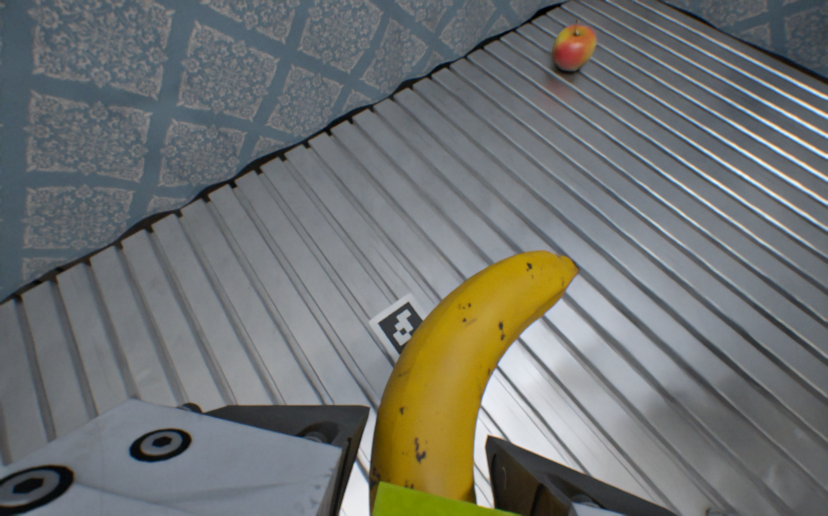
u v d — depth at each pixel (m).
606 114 0.512
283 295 0.388
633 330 0.361
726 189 0.439
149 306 0.386
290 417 0.085
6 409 0.341
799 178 0.442
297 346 0.374
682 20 0.599
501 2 0.548
